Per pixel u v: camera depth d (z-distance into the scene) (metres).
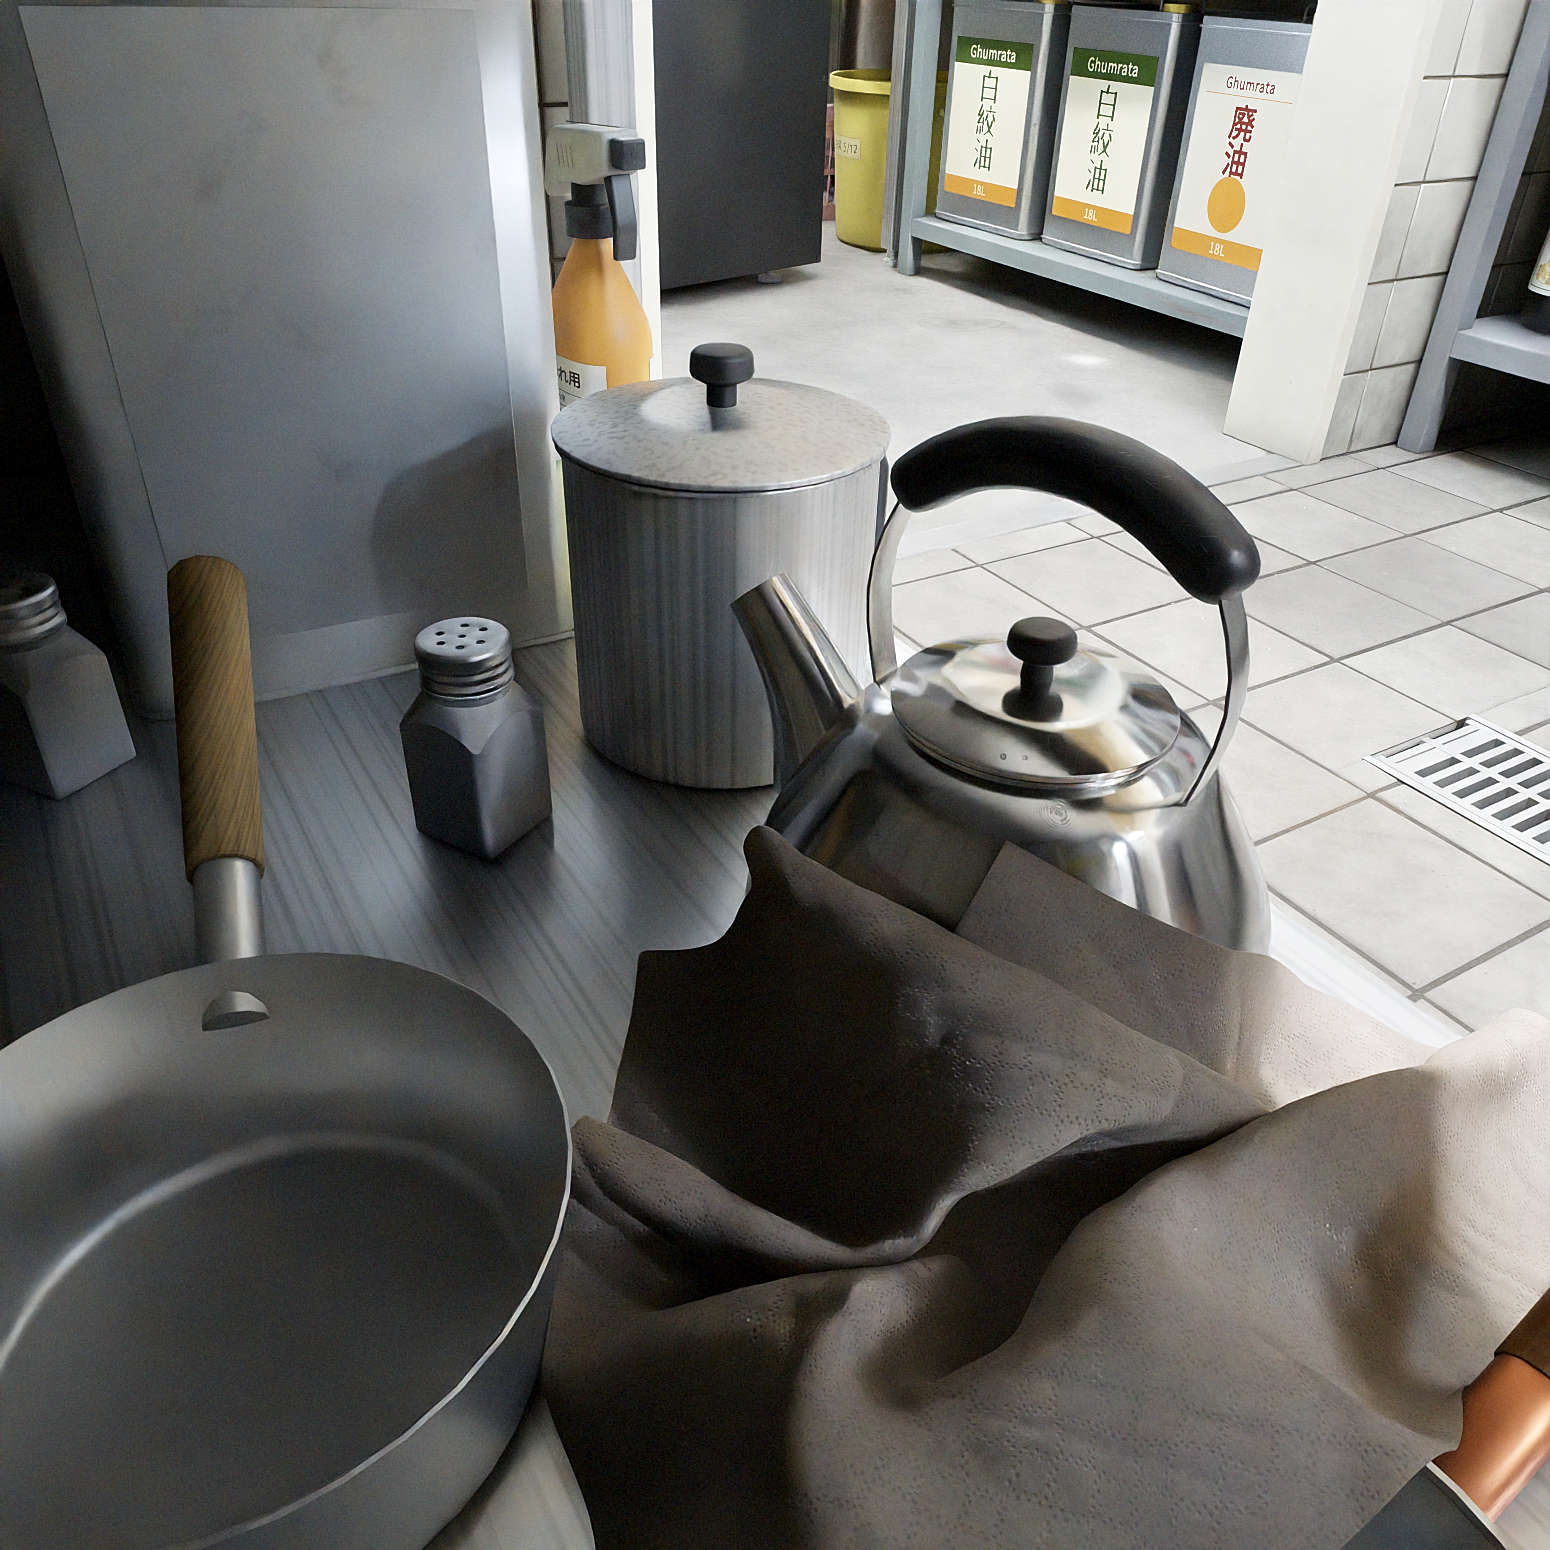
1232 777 0.941
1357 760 0.968
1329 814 0.907
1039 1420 0.283
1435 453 1.582
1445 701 1.048
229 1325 0.363
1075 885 0.383
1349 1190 0.370
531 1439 0.342
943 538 1.301
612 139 0.706
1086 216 2.017
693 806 0.594
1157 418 1.666
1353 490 1.460
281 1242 0.386
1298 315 1.476
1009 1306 0.372
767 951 0.431
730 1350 0.324
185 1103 0.397
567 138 0.738
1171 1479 0.278
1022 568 1.251
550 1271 0.312
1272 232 1.477
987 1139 0.351
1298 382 1.500
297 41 0.526
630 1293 0.377
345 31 0.533
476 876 0.545
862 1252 0.353
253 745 0.451
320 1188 0.403
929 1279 0.344
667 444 0.536
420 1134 0.412
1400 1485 0.276
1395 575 1.260
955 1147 0.355
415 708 0.534
